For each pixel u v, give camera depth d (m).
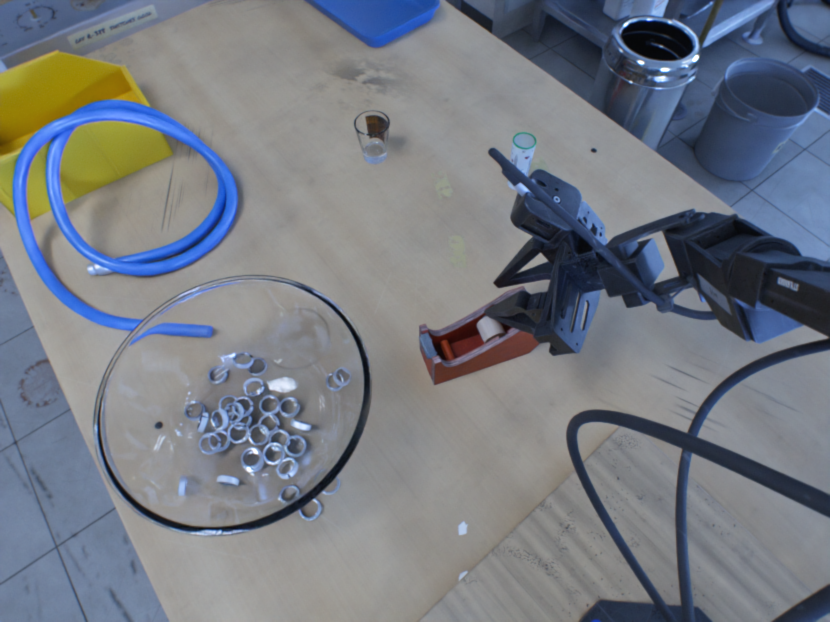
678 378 0.598
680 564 0.349
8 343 1.606
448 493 0.541
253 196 0.739
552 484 0.544
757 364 0.341
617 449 0.547
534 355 0.615
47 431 1.468
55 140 0.648
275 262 0.684
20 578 1.284
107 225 0.718
